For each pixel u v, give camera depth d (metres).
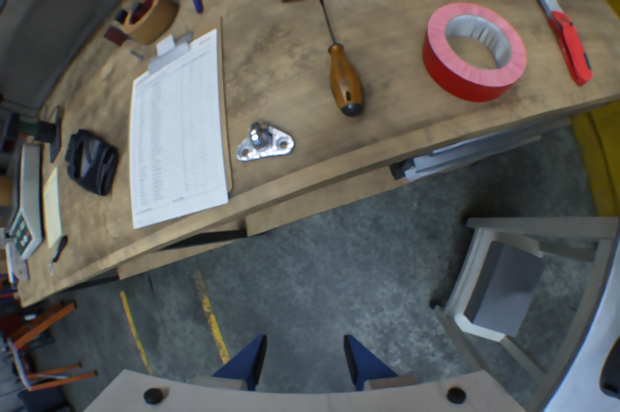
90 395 2.024
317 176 0.268
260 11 0.288
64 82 0.483
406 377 0.081
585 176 0.813
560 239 0.869
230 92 0.298
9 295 1.824
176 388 0.058
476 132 0.225
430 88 0.234
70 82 0.464
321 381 1.193
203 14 0.317
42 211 0.497
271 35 0.282
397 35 0.241
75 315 1.935
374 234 1.123
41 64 0.422
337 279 1.169
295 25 0.274
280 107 0.279
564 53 0.176
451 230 1.030
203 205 0.302
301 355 1.220
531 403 0.267
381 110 0.249
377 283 1.120
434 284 1.050
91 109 0.405
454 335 0.703
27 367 2.843
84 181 0.360
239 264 1.306
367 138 0.253
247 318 1.300
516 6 0.192
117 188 0.363
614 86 0.153
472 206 1.003
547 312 0.881
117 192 0.363
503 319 0.688
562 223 0.365
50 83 0.518
